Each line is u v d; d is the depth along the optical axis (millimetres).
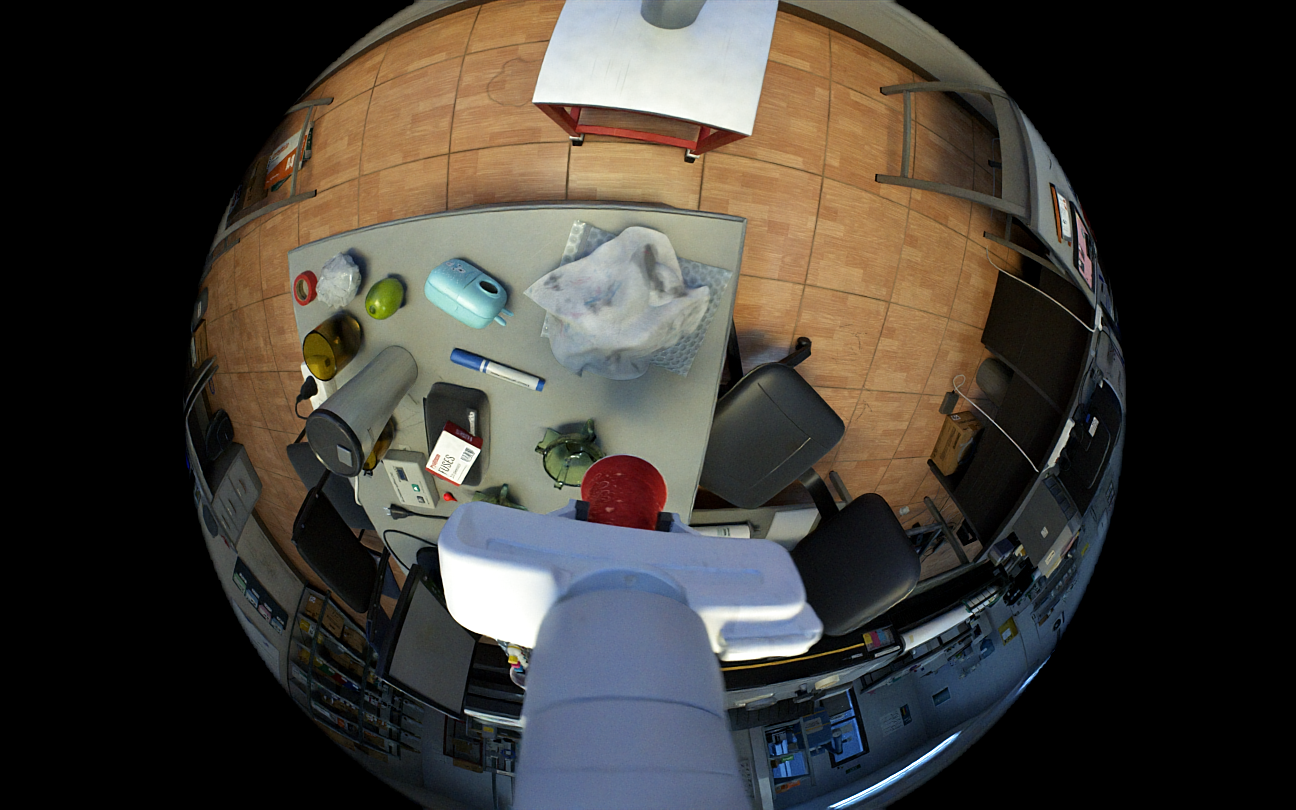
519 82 769
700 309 402
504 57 700
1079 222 291
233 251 711
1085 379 606
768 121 897
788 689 950
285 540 1953
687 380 517
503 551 170
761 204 1055
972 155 858
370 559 909
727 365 1361
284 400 1250
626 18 344
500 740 3004
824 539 955
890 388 1472
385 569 1207
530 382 483
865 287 1218
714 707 88
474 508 197
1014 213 443
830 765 3507
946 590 1375
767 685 859
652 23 348
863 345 1349
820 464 1673
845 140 917
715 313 468
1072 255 376
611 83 422
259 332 1026
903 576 719
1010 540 1050
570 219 392
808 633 156
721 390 1263
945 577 1378
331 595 2455
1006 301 1125
